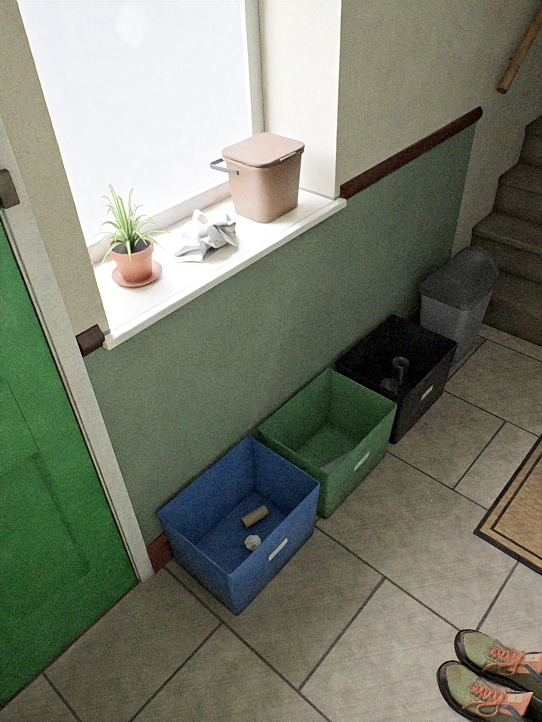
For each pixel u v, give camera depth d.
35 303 1.205
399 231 2.350
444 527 2.081
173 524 1.906
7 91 0.992
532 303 2.764
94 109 1.469
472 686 1.619
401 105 1.964
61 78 1.373
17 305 1.177
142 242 1.543
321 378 2.299
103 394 1.463
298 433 2.327
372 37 1.691
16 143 1.039
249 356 1.896
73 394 1.375
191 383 1.720
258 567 1.793
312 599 1.895
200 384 1.756
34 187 1.099
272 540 1.779
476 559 1.982
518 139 2.939
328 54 1.631
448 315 2.544
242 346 1.842
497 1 2.171
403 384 2.649
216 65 1.702
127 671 1.746
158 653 1.783
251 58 1.767
